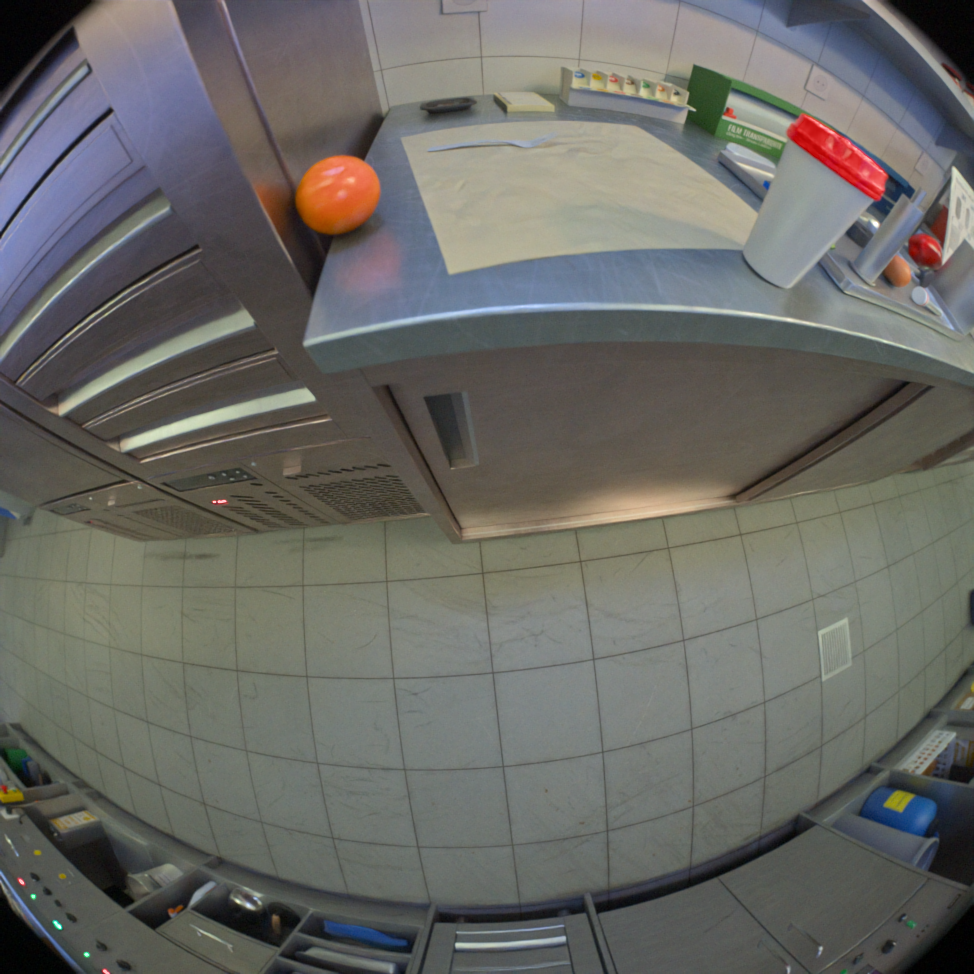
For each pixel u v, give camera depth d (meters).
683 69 0.339
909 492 1.051
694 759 0.829
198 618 1.019
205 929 0.292
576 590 1.027
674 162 0.311
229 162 0.134
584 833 0.774
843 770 0.708
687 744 0.849
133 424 0.377
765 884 0.429
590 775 0.843
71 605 1.019
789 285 0.221
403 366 0.262
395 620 1.017
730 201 0.279
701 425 0.472
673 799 0.789
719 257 0.237
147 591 1.051
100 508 0.634
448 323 0.220
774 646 0.922
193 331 0.283
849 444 0.522
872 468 0.742
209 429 0.448
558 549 1.068
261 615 1.025
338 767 0.865
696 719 0.874
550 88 0.436
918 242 0.253
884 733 0.717
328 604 1.036
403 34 0.294
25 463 0.342
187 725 0.883
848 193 0.111
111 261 0.159
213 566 1.082
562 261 0.230
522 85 0.431
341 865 0.734
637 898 0.655
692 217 0.258
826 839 0.462
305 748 0.883
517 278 0.224
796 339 0.234
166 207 0.143
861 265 0.236
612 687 0.929
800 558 1.009
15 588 1.034
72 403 0.286
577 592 1.025
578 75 0.355
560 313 0.219
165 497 0.641
